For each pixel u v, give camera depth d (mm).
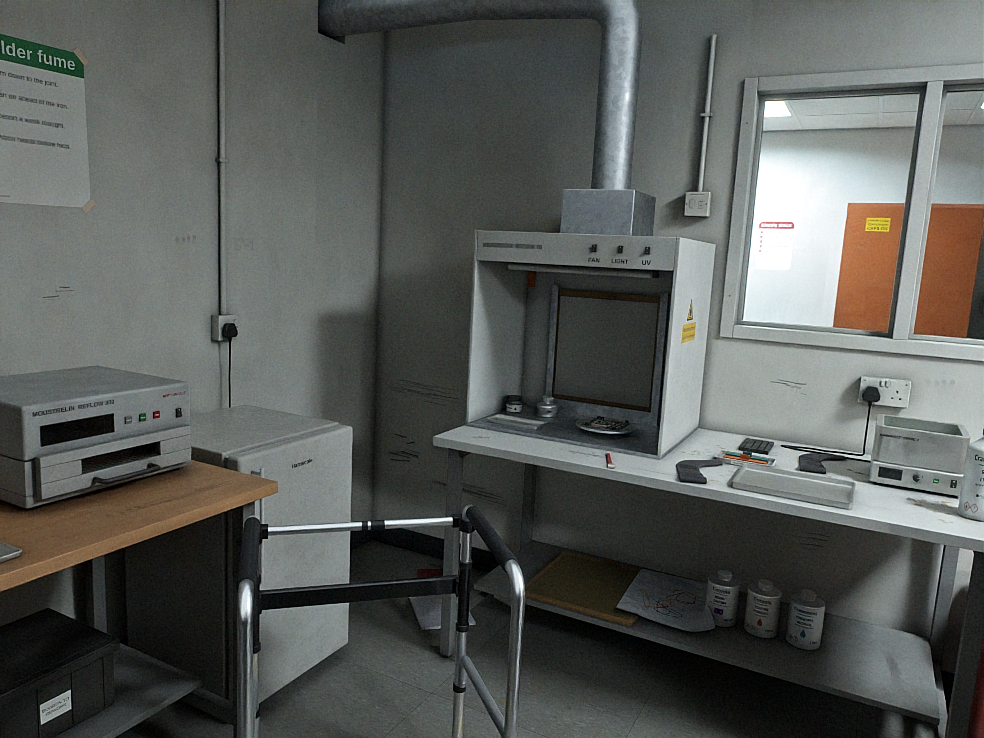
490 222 3037
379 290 3343
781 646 2298
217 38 2412
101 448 1651
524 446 2317
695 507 2763
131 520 1541
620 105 2466
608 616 2405
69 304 2075
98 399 1654
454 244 3130
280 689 2302
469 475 3225
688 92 2606
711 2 2537
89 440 1646
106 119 2108
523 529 3035
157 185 2279
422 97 3123
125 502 1644
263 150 2643
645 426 2640
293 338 2892
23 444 1520
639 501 2866
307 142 2834
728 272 2600
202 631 2125
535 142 2903
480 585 2614
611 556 2948
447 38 3035
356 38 3014
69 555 1372
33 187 1951
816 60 2405
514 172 2960
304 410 2998
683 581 2732
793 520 2601
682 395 2402
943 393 2341
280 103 2688
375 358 3386
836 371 2481
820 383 2509
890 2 2290
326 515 2328
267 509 2090
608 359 2710
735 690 2427
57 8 1952
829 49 2383
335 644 2450
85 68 2037
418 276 3234
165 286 2347
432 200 3157
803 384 2535
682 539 2801
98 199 2115
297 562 2231
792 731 2226
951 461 1993
